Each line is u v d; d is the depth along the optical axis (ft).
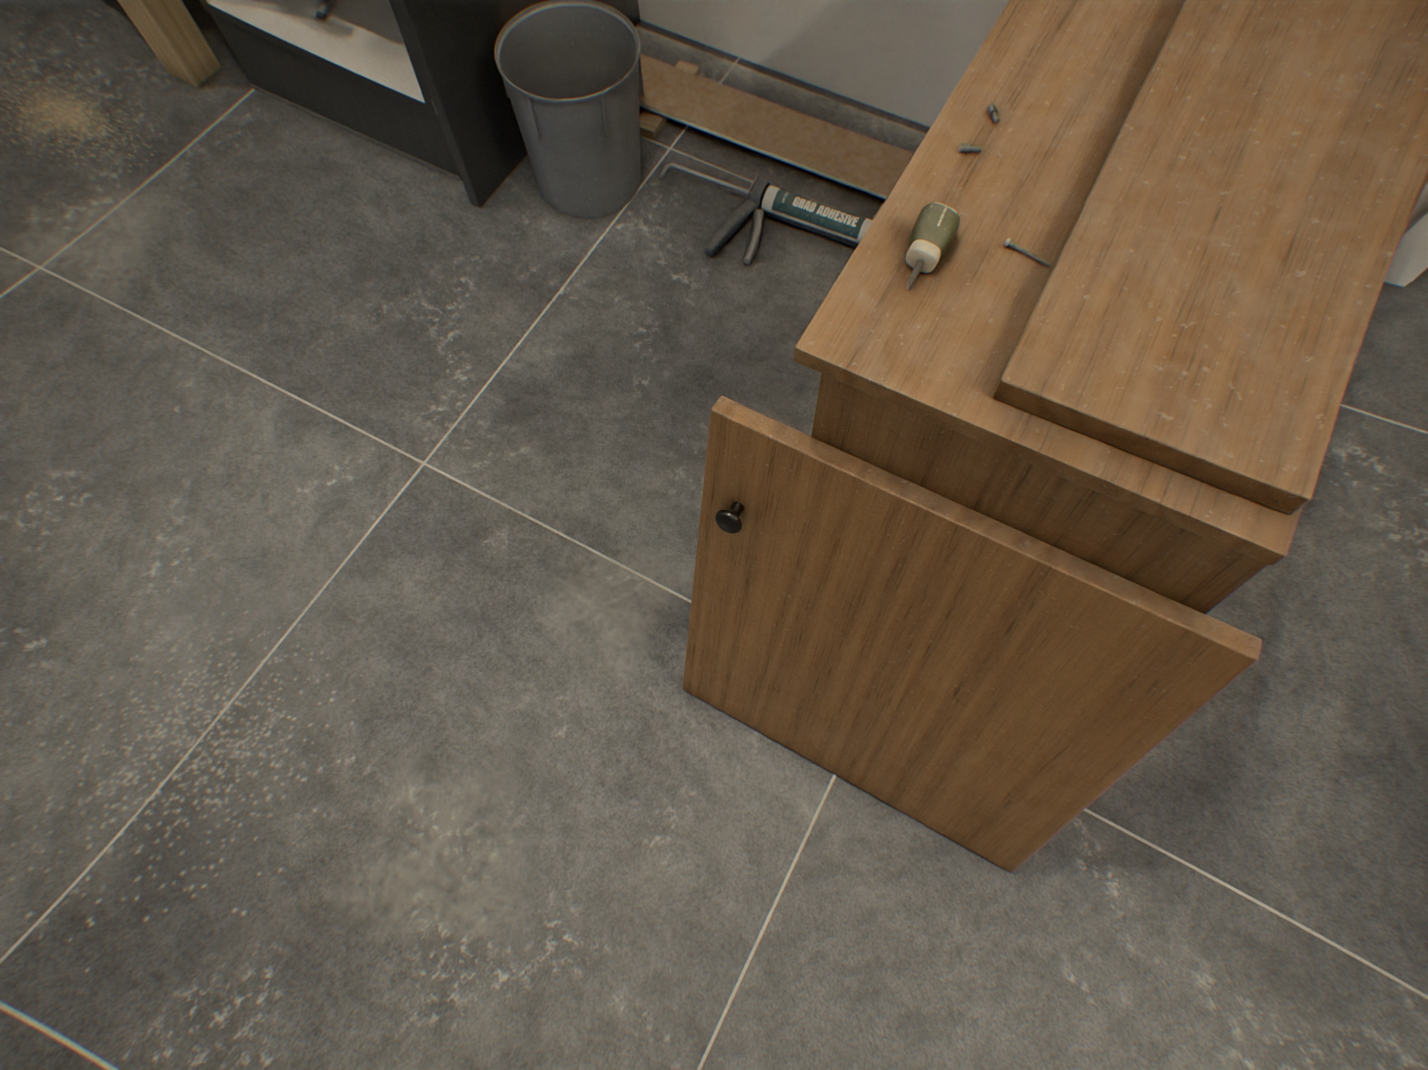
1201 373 2.307
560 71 5.616
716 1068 3.716
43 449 5.030
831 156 5.812
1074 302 2.412
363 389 5.194
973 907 3.966
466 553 4.733
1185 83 2.759
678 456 4.982
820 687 3.710
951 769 3.647
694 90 6.089
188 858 4.097
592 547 4.741
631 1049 3.747
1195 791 4.176
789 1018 3.788
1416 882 4.033
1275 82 2.746
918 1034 3.762
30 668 4.494
